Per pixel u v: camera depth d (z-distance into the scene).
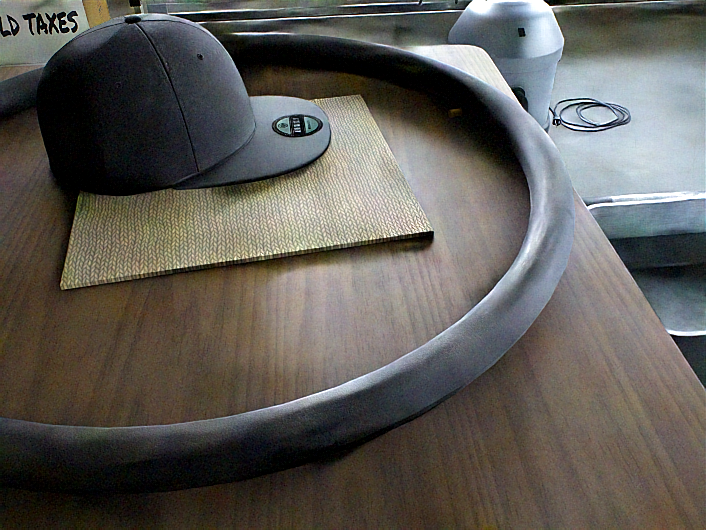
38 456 0.322
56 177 0.591
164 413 0.381
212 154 0.567
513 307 0.399
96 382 0.400
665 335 0.423
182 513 0.331
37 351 0.421
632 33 2.898
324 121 0.643
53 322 0.442
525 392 0.388
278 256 0.493
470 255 0.492
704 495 0.334
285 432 0.331
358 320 0.439
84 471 0.320
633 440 0.360
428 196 0.556
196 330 0.434
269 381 0.398
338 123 0.656
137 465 0.321
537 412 0.376
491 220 0.527
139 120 0.520
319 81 0.747
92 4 2.758
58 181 0.585
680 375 0.396
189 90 0.534
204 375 0.403
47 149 0.572
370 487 0.341
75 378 0.403
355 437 0.343
